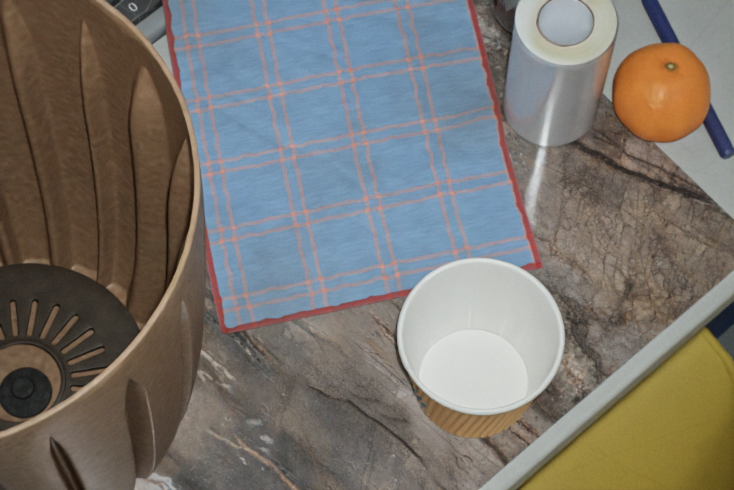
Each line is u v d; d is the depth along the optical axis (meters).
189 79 1.153
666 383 1.369
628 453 1.354
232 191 1.123
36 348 1.067
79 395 0.771
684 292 1.099
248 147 1.135
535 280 1.013
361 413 1.068
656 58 1.108
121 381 0.794
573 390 1.074
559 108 1.089
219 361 1.081
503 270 1.021
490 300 1.052
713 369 1.362
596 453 1.360
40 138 0.978
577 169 1.131
